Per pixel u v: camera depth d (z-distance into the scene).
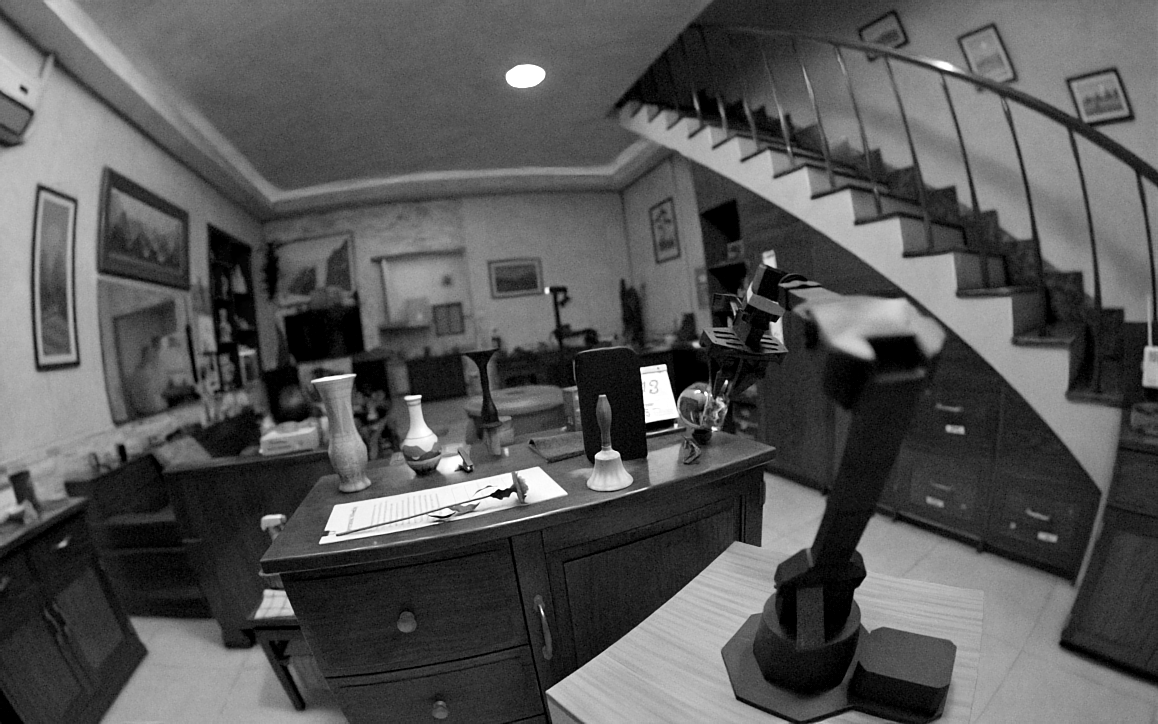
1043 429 0.864
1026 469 0.928
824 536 0.328
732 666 0.419
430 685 0.610
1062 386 0.785
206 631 1.215
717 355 0.605
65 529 0.757
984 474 1.112
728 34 2.043
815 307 0.287
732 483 0.771
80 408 1.267
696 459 0.784
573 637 0.699
